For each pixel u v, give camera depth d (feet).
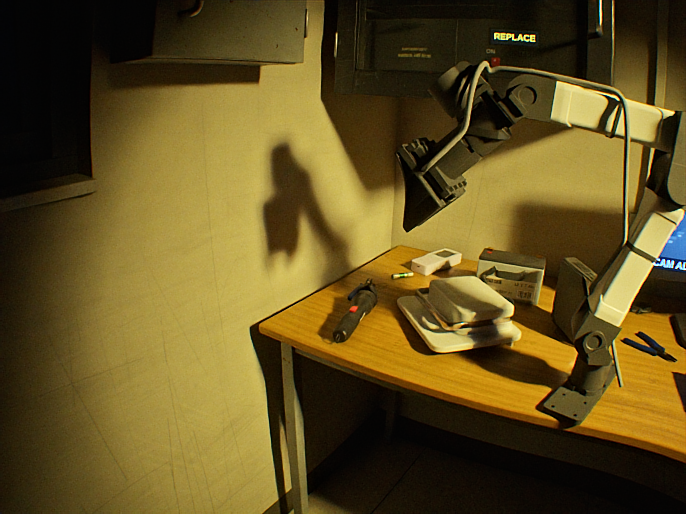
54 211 1.660
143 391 2.174
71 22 1.698
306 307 3.103
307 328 2.819
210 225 2.516
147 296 2.177
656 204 1.759
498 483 4.074
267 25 2.127
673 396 1.961
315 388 3.746
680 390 2.004
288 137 2.985
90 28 1.683
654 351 2.375
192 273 2.441
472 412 2.287
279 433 3.366
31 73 1.667
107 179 1.894
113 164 1.912
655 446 1.661
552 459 3.965
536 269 3.158
